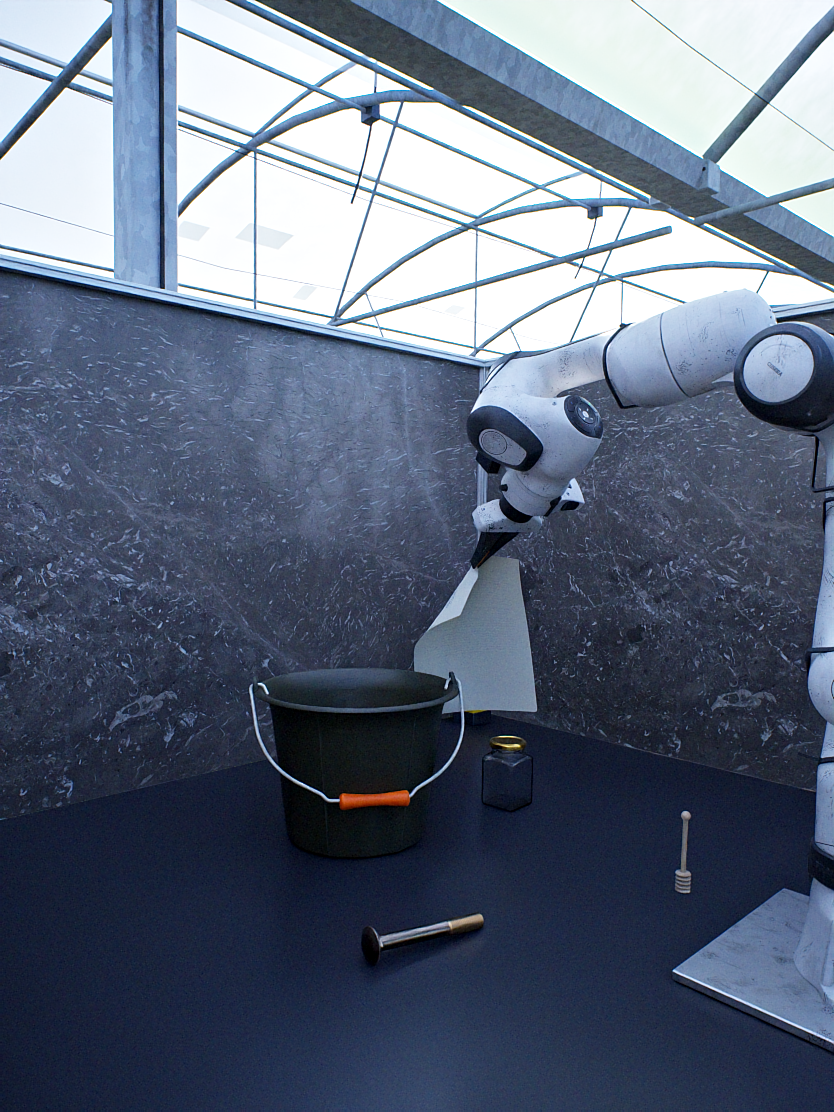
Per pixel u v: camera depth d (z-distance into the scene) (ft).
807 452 5.011
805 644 5.053
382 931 3.262
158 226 5.446
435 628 4.636
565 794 4.921
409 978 2.931
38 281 4.396
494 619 4.628
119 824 4.353
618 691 6.032
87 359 4.597
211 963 3.012
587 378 3.740
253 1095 2.329
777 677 5.183
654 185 9.363
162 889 3.603
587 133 8.127
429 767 4.119
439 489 6.592
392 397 6.193
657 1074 2.439
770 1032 2.647
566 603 6.347
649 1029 2.655
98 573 4.700
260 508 5.432
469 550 6.875
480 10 6.928
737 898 3.588
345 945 3.151
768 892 3.651
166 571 4.990
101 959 3.030
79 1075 2.402
